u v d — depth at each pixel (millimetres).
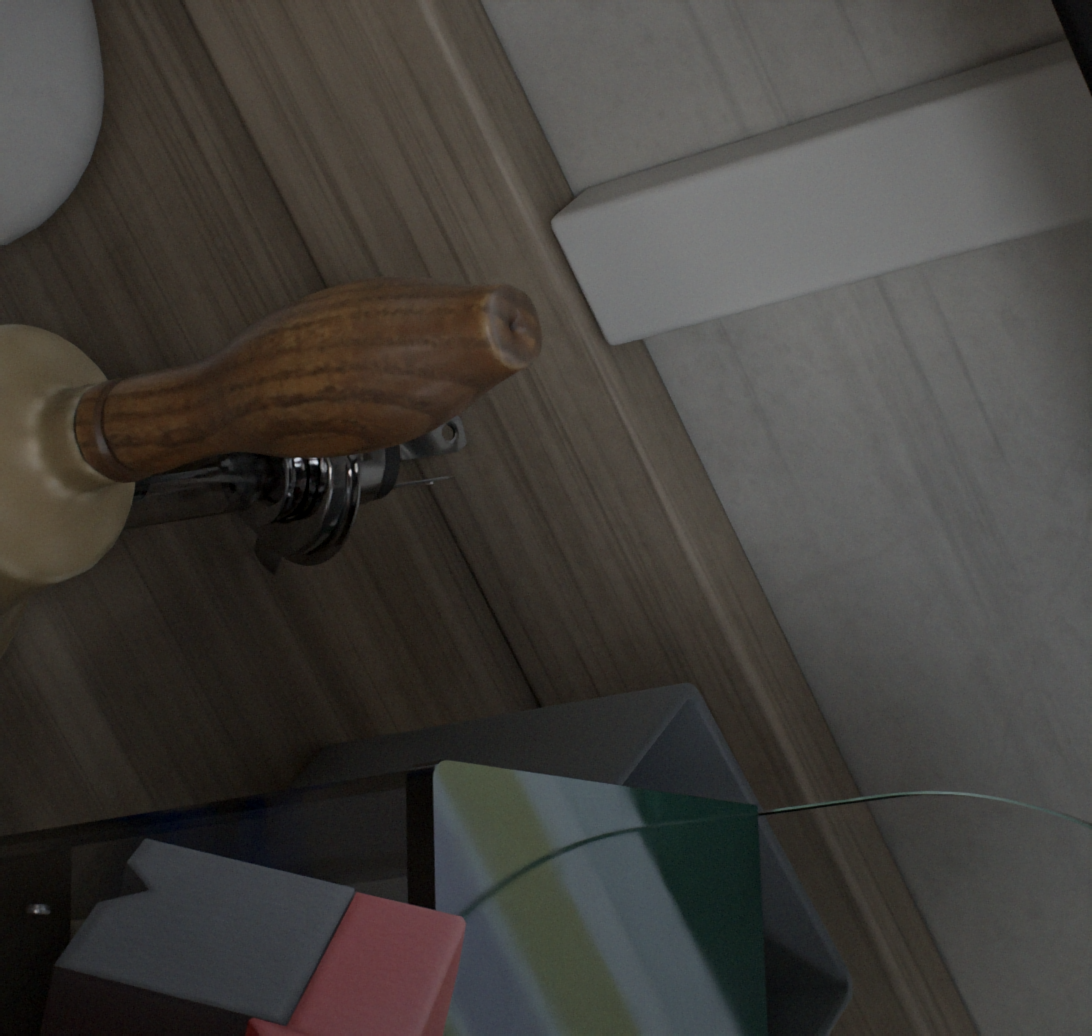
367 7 601
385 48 603
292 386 450
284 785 610
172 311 609
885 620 637
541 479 639
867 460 619
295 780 611
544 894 412
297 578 623
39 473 494
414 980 123
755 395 625
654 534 631
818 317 608
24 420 495
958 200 557
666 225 593
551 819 416
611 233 600
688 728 567
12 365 500
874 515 625
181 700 592
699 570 631
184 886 127
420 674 647
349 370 443
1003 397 595
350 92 613
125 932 122
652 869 431
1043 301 580
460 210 614
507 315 437
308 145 626
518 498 645
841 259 576
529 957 407
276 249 636
